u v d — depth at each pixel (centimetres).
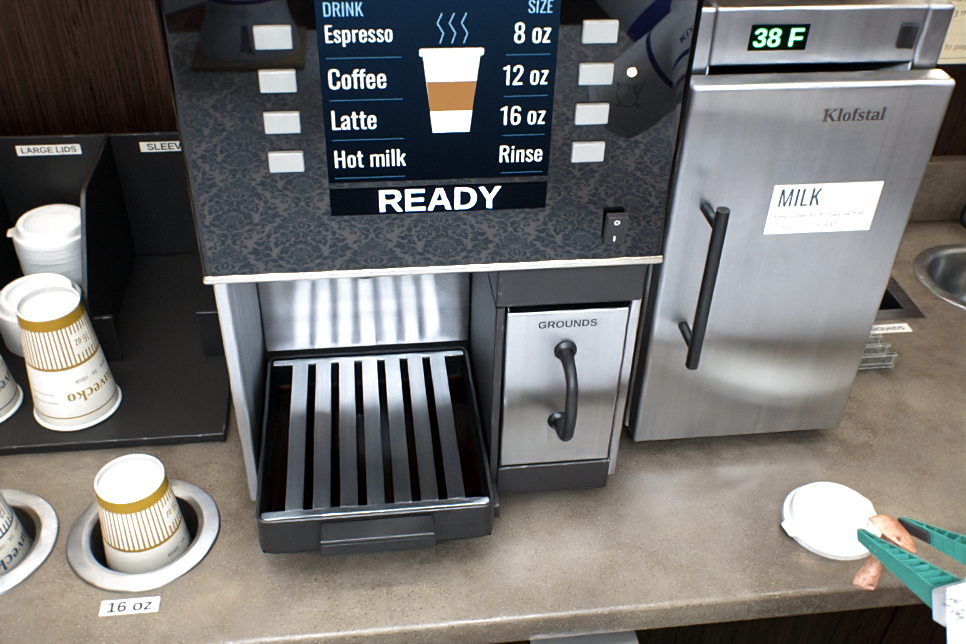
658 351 93.0
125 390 106.2
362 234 71.9
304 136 66.6
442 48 63.9
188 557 88.7
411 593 86.7
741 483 98.9
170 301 120.0
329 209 70.3
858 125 80.6
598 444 92.7
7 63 114.9
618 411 91.2
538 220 73.1
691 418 99.1
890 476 100.3
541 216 72.9
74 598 85.2
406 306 100.3
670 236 85.1
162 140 118.9
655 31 65.2
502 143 68.7
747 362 95.4
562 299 81.3
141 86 118.6
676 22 65.0
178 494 95.1
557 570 89.2
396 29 62.8
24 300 96.9
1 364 100.9
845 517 94.0
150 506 86.1
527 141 68.9
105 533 87.8
